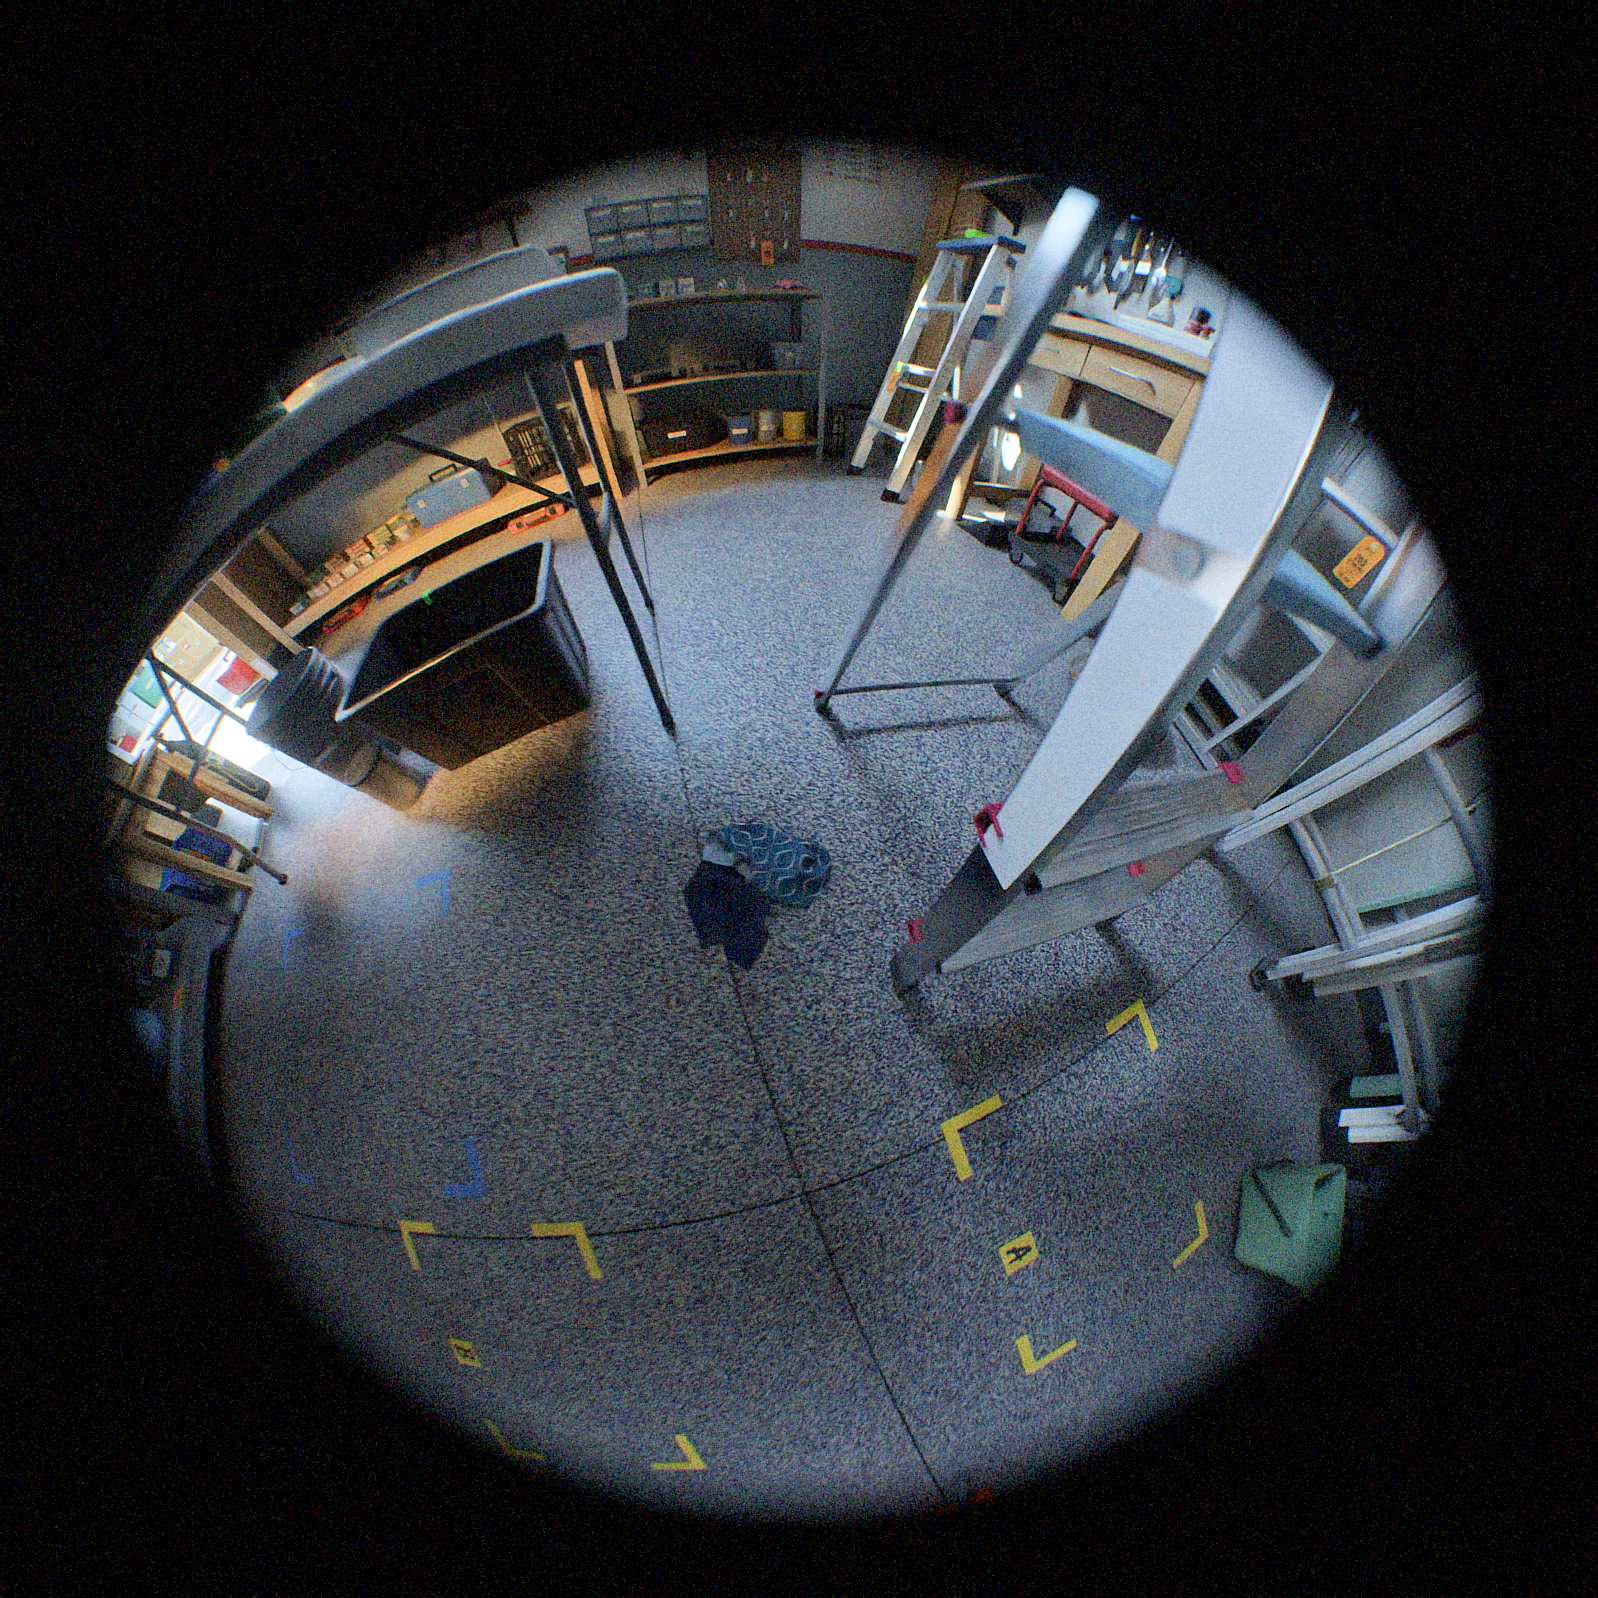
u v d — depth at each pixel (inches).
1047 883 10.46
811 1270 15.80
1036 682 35.38
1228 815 11.64
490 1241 14.63
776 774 29.95
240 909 22.33
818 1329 13.79
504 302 4.23
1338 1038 18.06
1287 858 27.27
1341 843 21.94
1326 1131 13.33
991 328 29.94
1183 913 25.15
